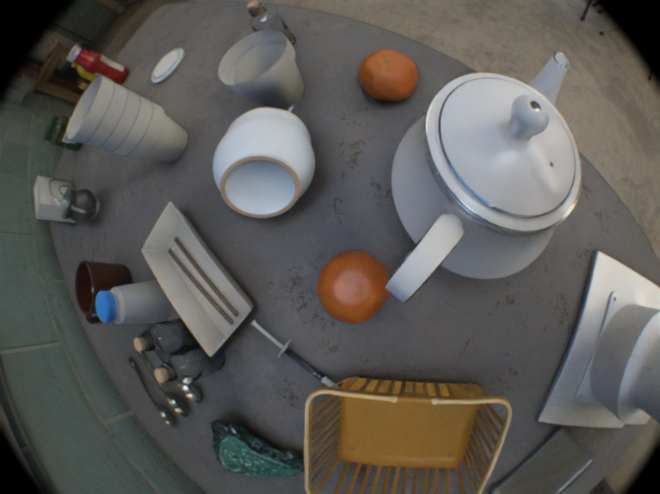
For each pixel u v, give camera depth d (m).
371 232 0.291
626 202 0.716
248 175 0.230
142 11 1.780
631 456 0.550
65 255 0.488
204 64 0.365
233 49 0.247
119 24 1.984
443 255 0.139
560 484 0.203
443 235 0.141
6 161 0.446
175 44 0.399
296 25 0.321
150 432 0.390
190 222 0.349
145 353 0.381
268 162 0.222
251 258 0.326
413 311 0.279
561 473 0.206
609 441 0.185
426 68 0.274
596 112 0.739
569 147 0.112
